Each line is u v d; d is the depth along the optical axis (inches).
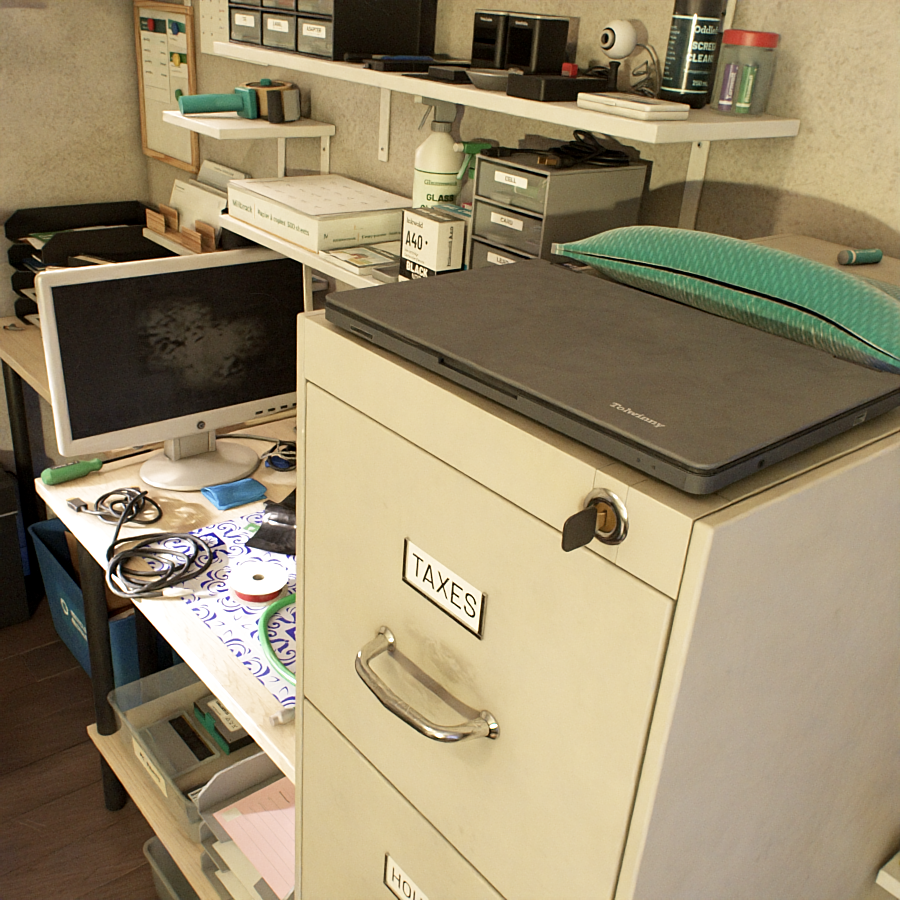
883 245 42.05
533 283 29.88
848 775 30.61
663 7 47.71
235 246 78.40
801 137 43.78
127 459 68.73
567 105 41.69
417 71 51.34
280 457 70.74
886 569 25.61
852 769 30.64
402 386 25.25
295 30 55.94
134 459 68.81
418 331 24.96
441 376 24.74
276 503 62.59
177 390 64.91
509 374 22.63
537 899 25.90
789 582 21.82
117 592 54.21
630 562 20.37
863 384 23.79
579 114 40.25
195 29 83.53
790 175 44.61
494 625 24.56
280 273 67.31
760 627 21.73
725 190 47.39
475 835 27.55
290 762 43.49
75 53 89.11
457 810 27.99
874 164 41.55
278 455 71.01
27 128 88.91
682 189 49.28
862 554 24.07
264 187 64.38
